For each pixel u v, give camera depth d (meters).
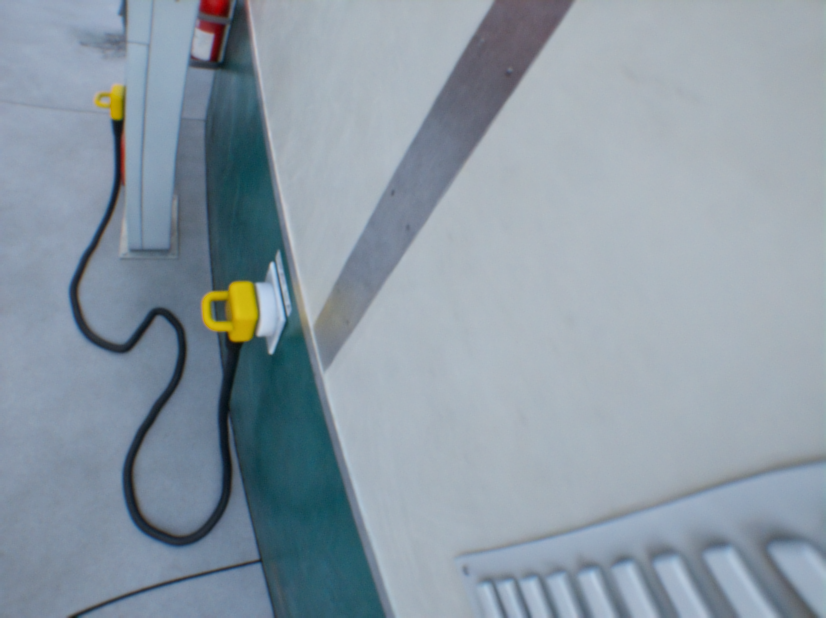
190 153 1.713
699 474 0.151
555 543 0.209
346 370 0.451
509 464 0.249
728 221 0.144
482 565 0.260
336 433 0.472
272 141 0.721
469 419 0.282
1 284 1.048
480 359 0.273
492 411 0.263
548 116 0.222
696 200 0.155
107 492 0.895
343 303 0.451
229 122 1.180
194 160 1.700
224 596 0.876
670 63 0.159
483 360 0.271
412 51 0.337
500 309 0.258
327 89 0.499
